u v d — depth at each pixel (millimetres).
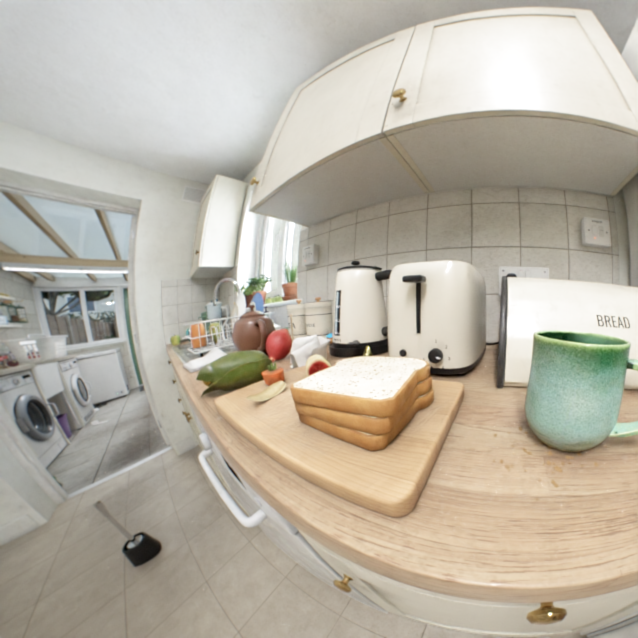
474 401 252
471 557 70
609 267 528
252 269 1041
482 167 445
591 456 139
